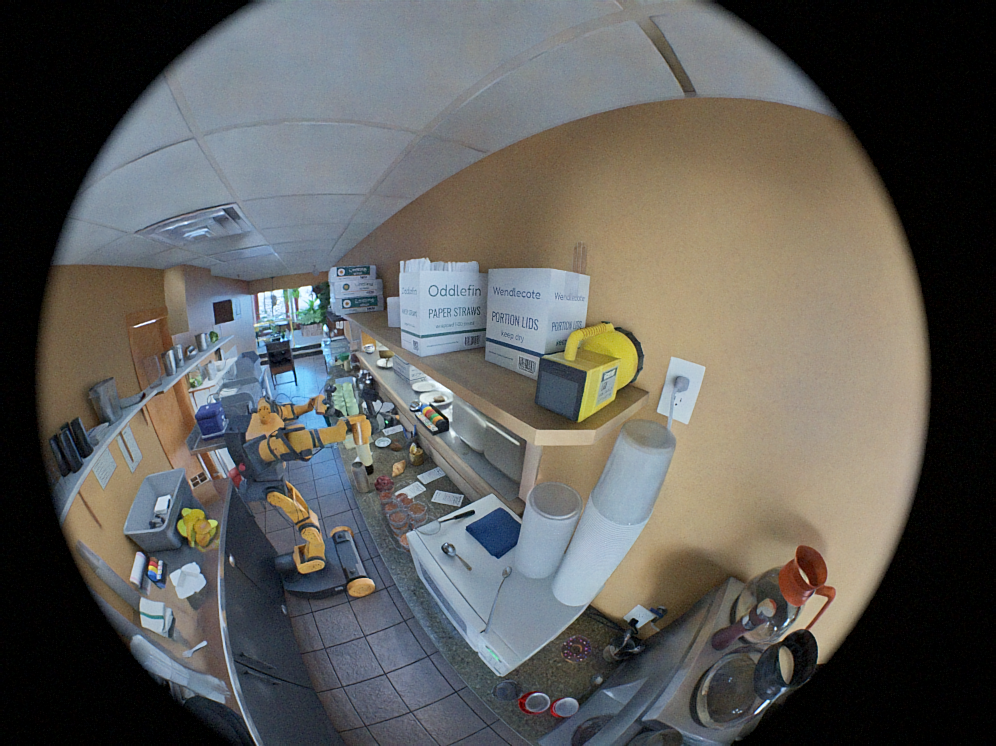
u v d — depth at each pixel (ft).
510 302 1.665
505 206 2.135
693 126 0.702
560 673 1.351
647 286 1.360
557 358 1.189
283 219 3.338
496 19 0.377
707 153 0.736
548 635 1.258
